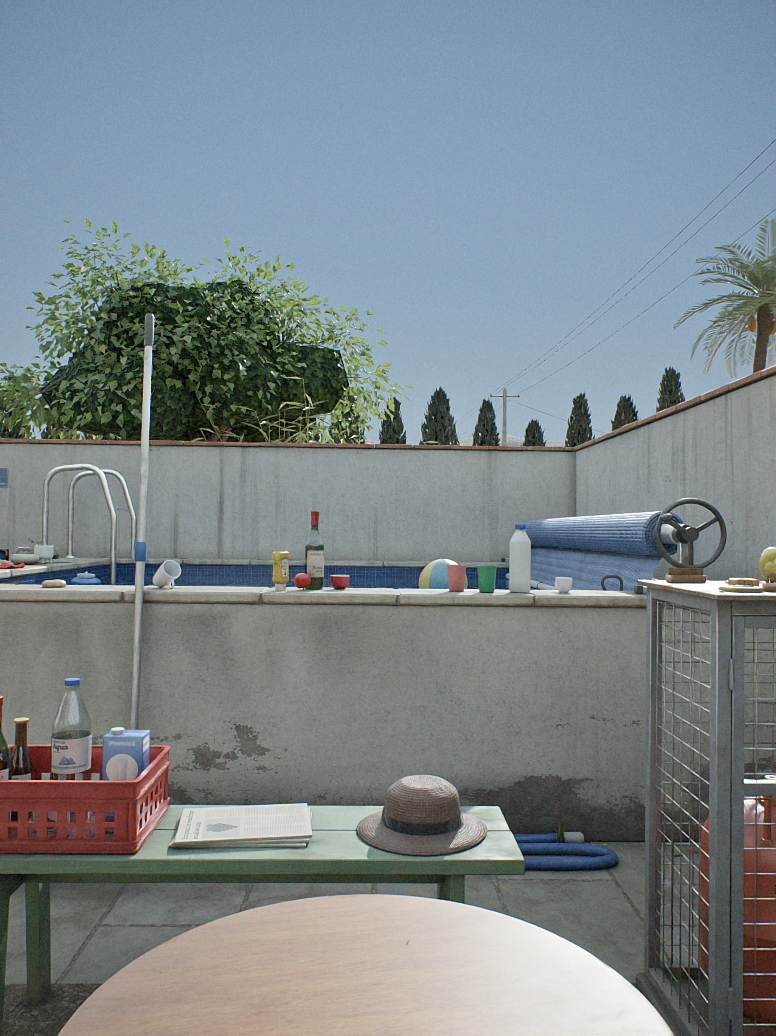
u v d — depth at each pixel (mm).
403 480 6079
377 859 1616
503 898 2416
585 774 2866
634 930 2229
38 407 11752
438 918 1322
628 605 2863
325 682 2850
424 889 2467
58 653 2830
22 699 2824
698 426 3834
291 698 2847
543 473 6102
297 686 2848
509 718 2864
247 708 2842
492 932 1277
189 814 1807
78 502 6018
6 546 6001
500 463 6098
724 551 3536
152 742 2832
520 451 6105
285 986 1119
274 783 2840
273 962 1181
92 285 11250
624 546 3453
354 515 6064
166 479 6040
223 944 1231
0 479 6002
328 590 2975
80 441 6003
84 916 2270
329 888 2467
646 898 1940
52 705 2826
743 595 1529
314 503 6060
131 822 1627
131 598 2820
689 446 3939
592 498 5630
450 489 6084
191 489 6043
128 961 2037
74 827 1752
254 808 1851
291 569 5844
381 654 2857
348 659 2854
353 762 2848
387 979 1140
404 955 1205
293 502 6058
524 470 6100
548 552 5108
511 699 2865
